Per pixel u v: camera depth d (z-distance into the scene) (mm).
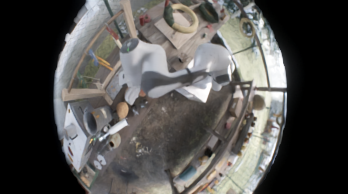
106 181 1225
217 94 1775
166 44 650
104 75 625
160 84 238
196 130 1690
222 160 919
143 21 548
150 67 241
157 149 1519
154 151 1507
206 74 280
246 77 2113
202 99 1059
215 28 766
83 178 688
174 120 1564
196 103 1651
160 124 1507
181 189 1751
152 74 231
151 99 746
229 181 2505
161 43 640
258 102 963
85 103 511
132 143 1401
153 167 1519
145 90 248
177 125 1583
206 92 1068
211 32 749
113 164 1301
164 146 1548
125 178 1371
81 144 321
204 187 902
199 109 1675
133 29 397
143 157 1461
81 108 426
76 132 308
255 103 1034
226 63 296
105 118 514
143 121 1435
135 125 723
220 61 285
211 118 1768
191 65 1000
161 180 1582
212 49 273
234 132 971
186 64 698
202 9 656
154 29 617
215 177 942
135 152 1420
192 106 1633
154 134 1491
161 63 256
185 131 1630
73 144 283
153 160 1511
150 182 1521
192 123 1656
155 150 1511
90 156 580
